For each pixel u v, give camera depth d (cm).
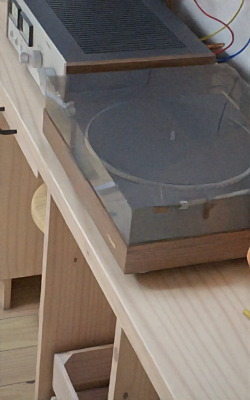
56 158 177.1
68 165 166.9
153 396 165.7
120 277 148.3
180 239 146.2
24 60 203.4
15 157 235.3
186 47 191.8
